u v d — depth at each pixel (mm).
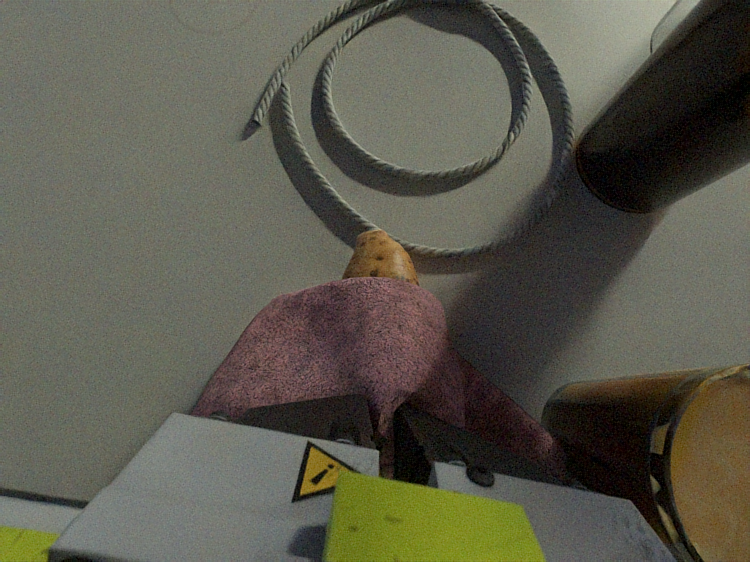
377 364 152
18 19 297
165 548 54
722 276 264
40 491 229
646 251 267
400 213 270
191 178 272
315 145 280
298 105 286
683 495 136
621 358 251
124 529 55
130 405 240
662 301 260
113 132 279
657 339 254
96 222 264
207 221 266
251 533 58
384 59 296
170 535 56
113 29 297
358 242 234
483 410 225
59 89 285
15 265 257
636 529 77
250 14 302
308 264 261
